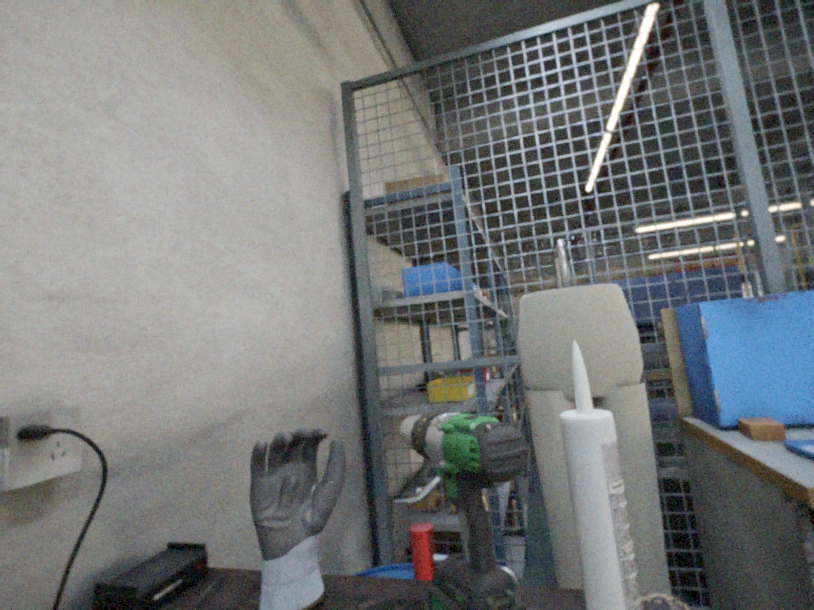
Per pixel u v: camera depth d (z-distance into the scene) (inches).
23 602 21.02
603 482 15.52
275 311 44.88
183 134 35.50
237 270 39.85
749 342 38.65
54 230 24.70
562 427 16.68
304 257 52.27
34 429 20.45
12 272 22.41
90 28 28.59
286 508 21.42
